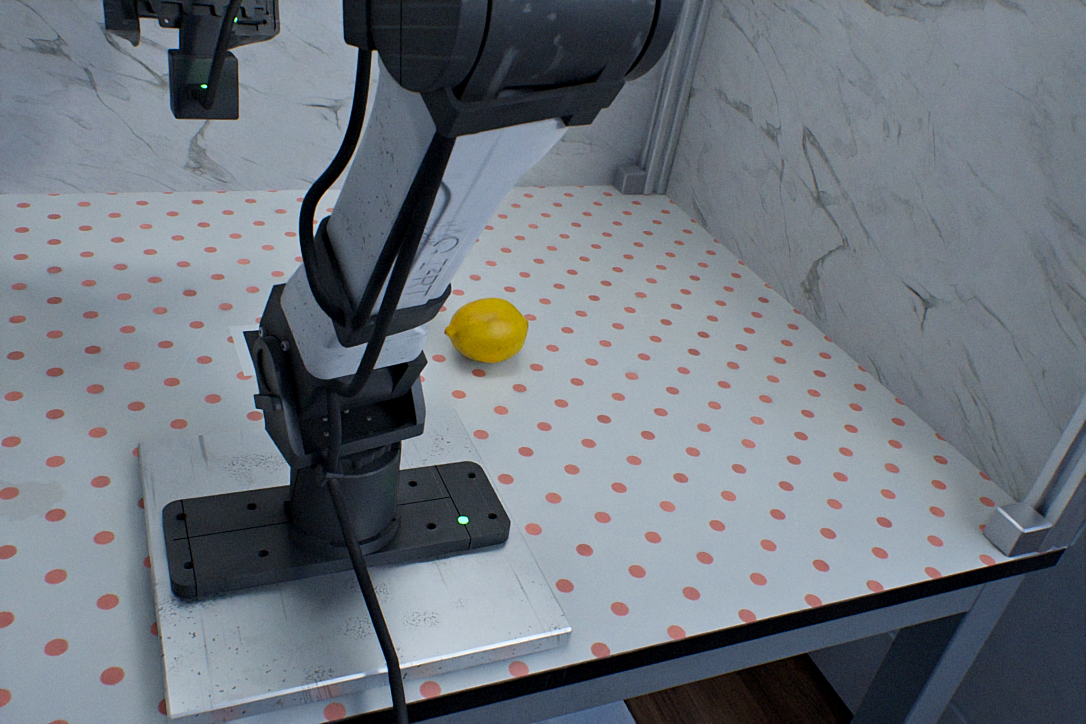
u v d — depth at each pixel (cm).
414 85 31.2
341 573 55.3
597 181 115.3
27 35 84.0
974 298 76.1
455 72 30.0
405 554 56.6
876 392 84.8
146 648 50.8
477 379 76.8
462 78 30.5
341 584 54.6
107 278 80.9
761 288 98.9
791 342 90.1
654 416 76.3
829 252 90.9
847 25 86.2
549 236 101.5
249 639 50.4
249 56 92.0
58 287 78.6
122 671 49.4
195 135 94.2
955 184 76.8
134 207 92.5
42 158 90.1
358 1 32.9
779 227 97.3
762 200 99.4
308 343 47.6
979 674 143.3
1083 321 67.7
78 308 76.5
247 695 47.6
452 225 39.6
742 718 165.8
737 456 73.5
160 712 47.7
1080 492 66.3
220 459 61.9
